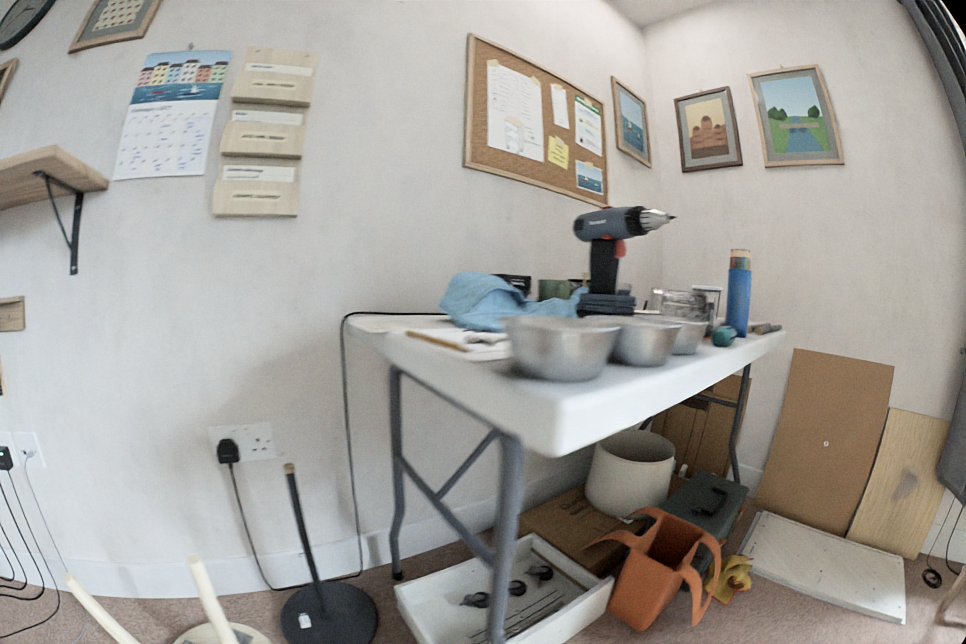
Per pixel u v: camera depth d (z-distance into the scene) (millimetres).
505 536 339
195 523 555
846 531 605
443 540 930
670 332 267
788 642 348
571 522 911
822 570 497
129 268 444
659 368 276
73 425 379
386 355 449
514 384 227
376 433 790
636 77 1205
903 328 507
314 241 654
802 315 881
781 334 729
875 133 458
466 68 767
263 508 650
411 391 827
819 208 763
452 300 606
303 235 639
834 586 414
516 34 832
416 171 750
